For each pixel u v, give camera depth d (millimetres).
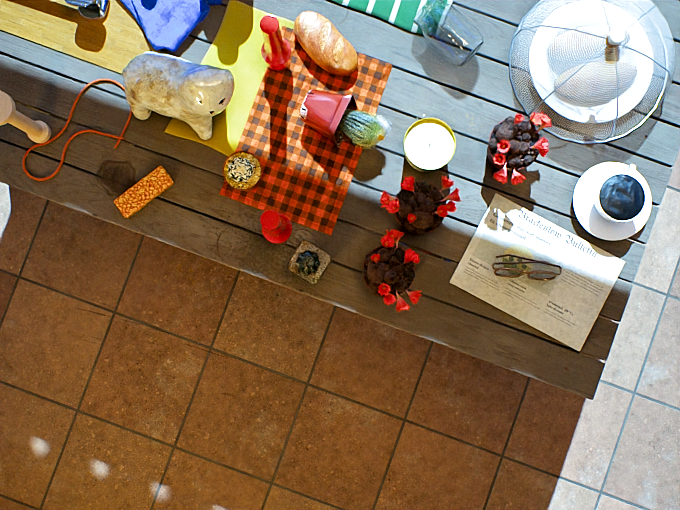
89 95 1511
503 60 1515
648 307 2227
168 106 1390
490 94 1511
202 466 2202
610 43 1378
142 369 2217
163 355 2220
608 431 2208
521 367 1482
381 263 1386
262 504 2197
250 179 1434
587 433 2207
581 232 1497
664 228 2240
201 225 1497
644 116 1450
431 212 1415
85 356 2220
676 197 2245
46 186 1502
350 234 1496
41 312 2226
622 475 2201
